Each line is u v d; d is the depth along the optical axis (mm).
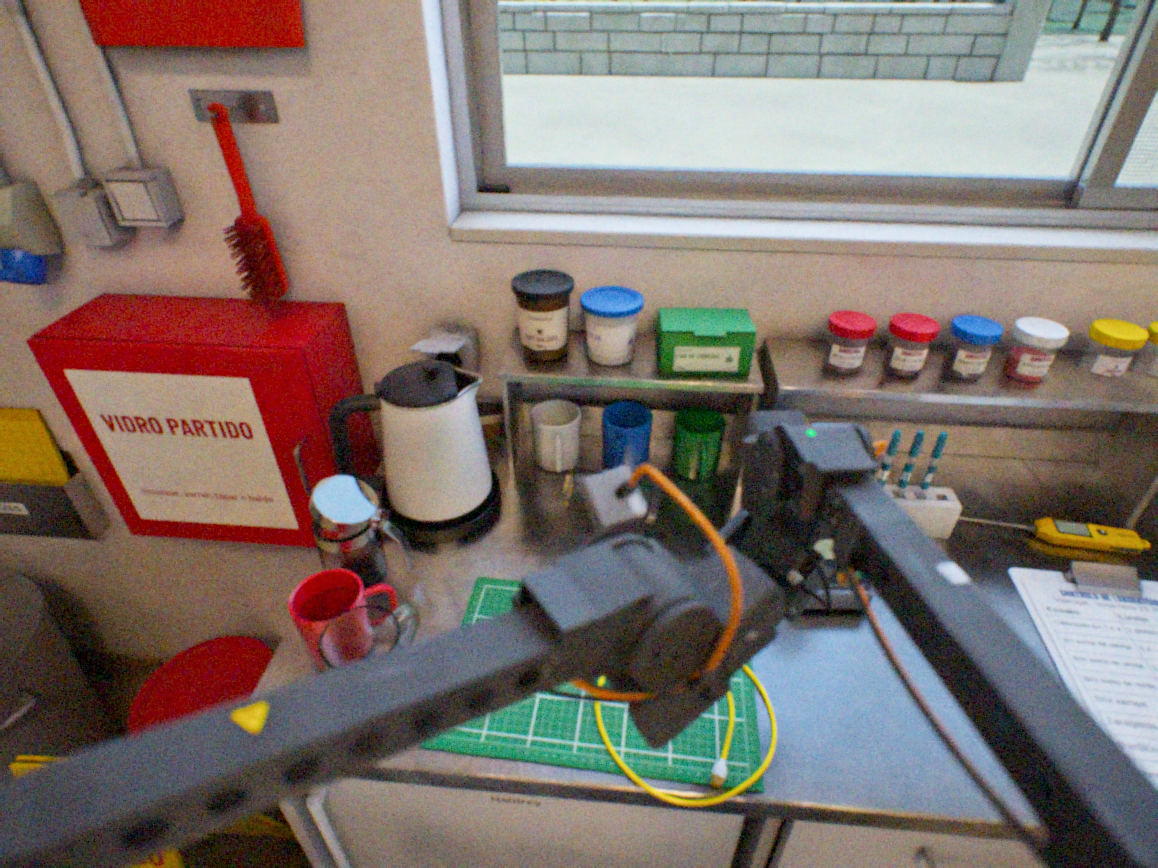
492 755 693
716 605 407
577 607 343
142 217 971
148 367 977
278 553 1446
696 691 409
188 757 251
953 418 1099
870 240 941
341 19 843
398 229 997
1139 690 753
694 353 926
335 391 1061
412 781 698
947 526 945
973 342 900
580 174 1048
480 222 999
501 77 984
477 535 963
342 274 1048
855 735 714
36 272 1023
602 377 941
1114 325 914
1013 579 891
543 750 697
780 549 579
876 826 665
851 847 720
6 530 1407
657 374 948
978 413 1089
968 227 982
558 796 689
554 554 932
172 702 1428
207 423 1029
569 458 1071
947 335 1016
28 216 995
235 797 270
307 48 866
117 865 240
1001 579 895
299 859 1424
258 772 257
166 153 962
